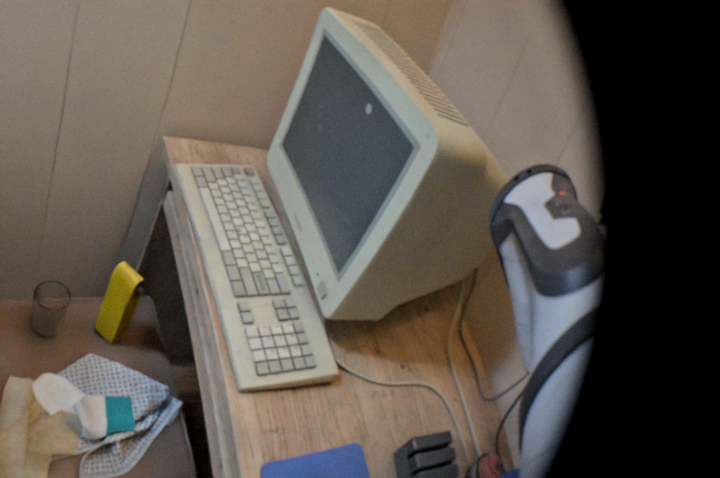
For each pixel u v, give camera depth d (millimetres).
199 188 861
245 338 656
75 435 846
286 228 844
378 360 652
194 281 872
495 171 477
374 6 783
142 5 837
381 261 541
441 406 586
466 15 707
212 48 886
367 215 559
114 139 1035
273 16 829
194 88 947
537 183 246
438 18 769
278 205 886
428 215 485
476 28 683
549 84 497
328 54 661
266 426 577
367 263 552
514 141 610
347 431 568
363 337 683
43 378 910
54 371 942
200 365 777
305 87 737
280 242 772
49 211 1172
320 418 584
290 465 532
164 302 1318
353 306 603
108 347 986
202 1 823
